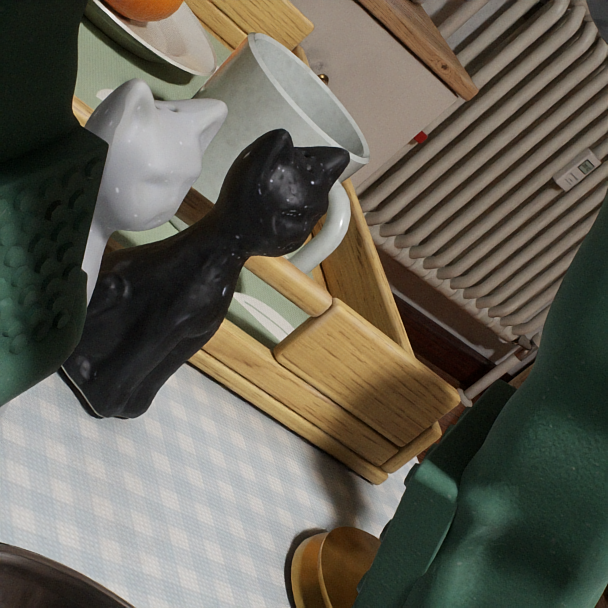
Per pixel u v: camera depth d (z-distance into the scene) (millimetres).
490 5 1996
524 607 115
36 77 133
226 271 367
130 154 284
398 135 1621
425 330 2516
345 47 1499
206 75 639
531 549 111
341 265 618
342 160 365
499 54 1922
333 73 1522
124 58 610
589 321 98
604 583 111
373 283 588
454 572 116
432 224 2137
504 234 2201
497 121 2005
